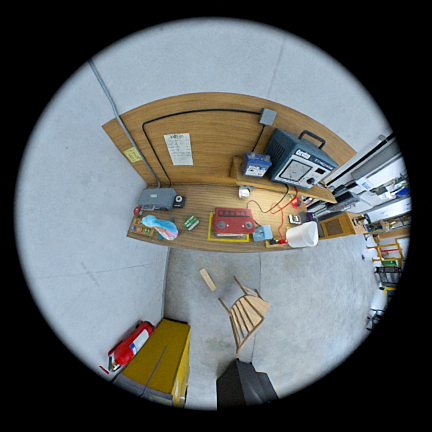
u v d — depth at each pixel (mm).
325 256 1091
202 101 199
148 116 226
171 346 373
